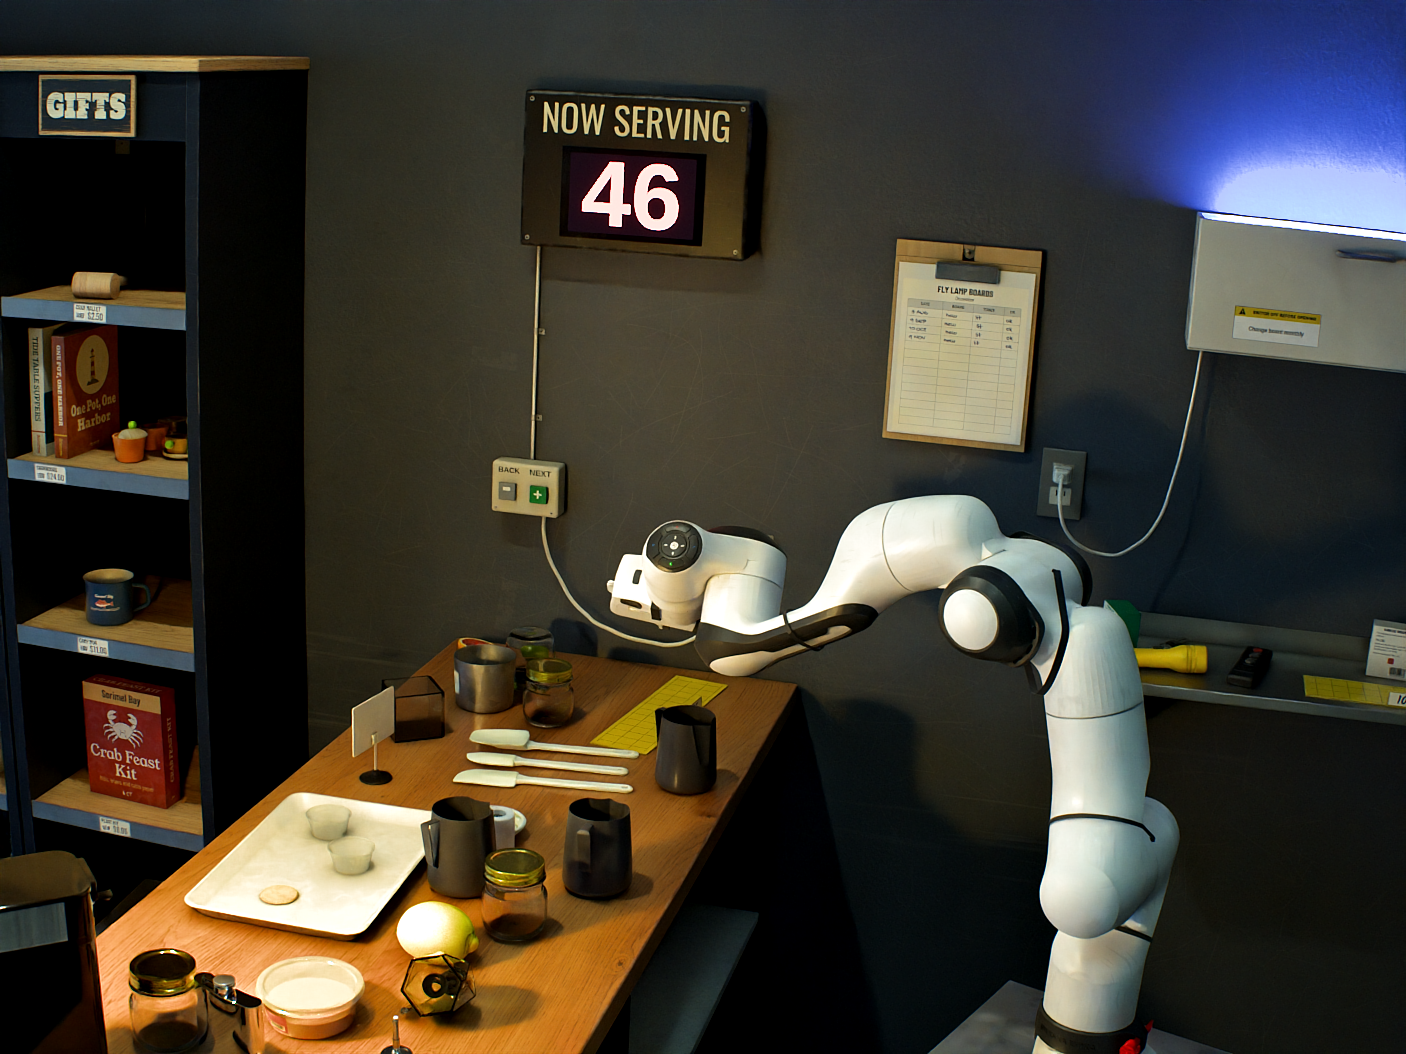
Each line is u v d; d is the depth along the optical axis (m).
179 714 3.292
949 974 3.039
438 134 2.885
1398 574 2.670
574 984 1.966
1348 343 2.471
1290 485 2.681
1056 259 2.687
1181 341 2.669
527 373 2.953
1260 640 2.750
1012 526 2.811
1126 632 1.870
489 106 2.852
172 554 3.205
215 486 2.784
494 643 3.083
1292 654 2.732
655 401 2.909
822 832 3.030
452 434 3.015
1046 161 2.653
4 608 2.899
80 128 2.625
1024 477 2.786
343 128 2.924
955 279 2.710
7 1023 1.585
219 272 2.710
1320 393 2.633
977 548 1.934
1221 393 2.673
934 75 2.662
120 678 3.021
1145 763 1.876
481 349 2.962
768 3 2.697
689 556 2.124
